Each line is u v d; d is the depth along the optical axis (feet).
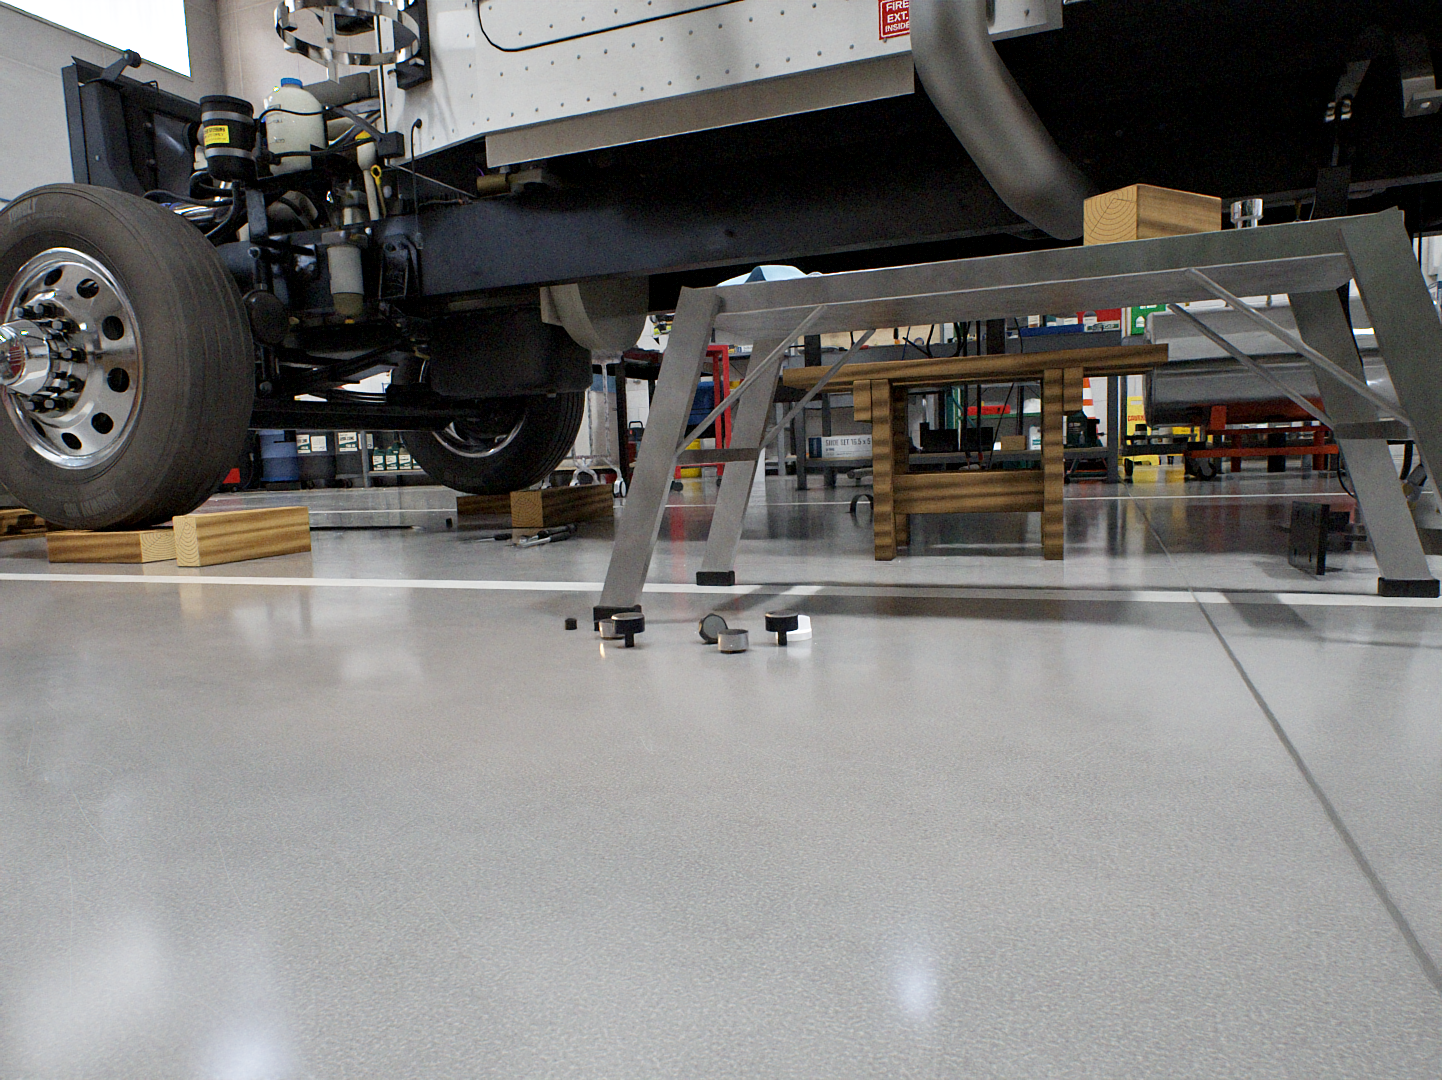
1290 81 7.251
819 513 12.266
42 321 8.967
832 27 6.961
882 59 6.913
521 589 6.132
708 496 18.396
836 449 19.385
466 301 10.983
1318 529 5.203
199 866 2.008
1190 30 7.960
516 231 9.856
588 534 10.352
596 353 19.255
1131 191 4.121
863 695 3.176
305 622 5.152
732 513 5.814
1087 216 4.320
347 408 11.885
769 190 8.827
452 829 2.154
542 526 11.677
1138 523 9.070
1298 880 1.752
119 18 36.994
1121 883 1.767
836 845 1.985
